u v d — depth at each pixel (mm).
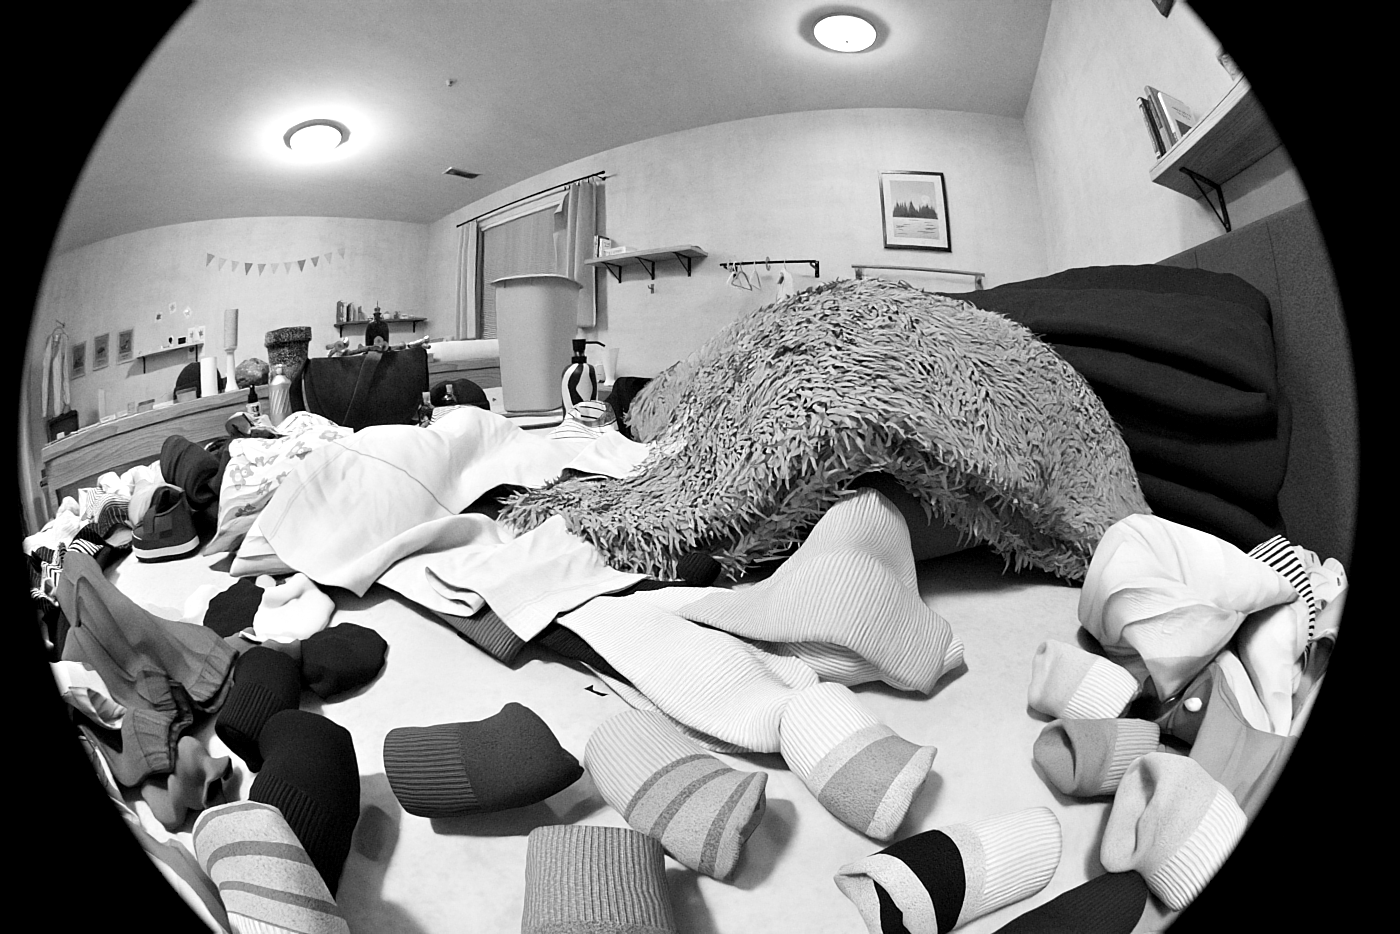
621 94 2181
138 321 1326
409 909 64
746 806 105
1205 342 225
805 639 198
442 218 4181
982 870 62
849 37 1354
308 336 956
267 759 75
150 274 1323
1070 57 704
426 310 4532
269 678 119
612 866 80
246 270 2411
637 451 533
